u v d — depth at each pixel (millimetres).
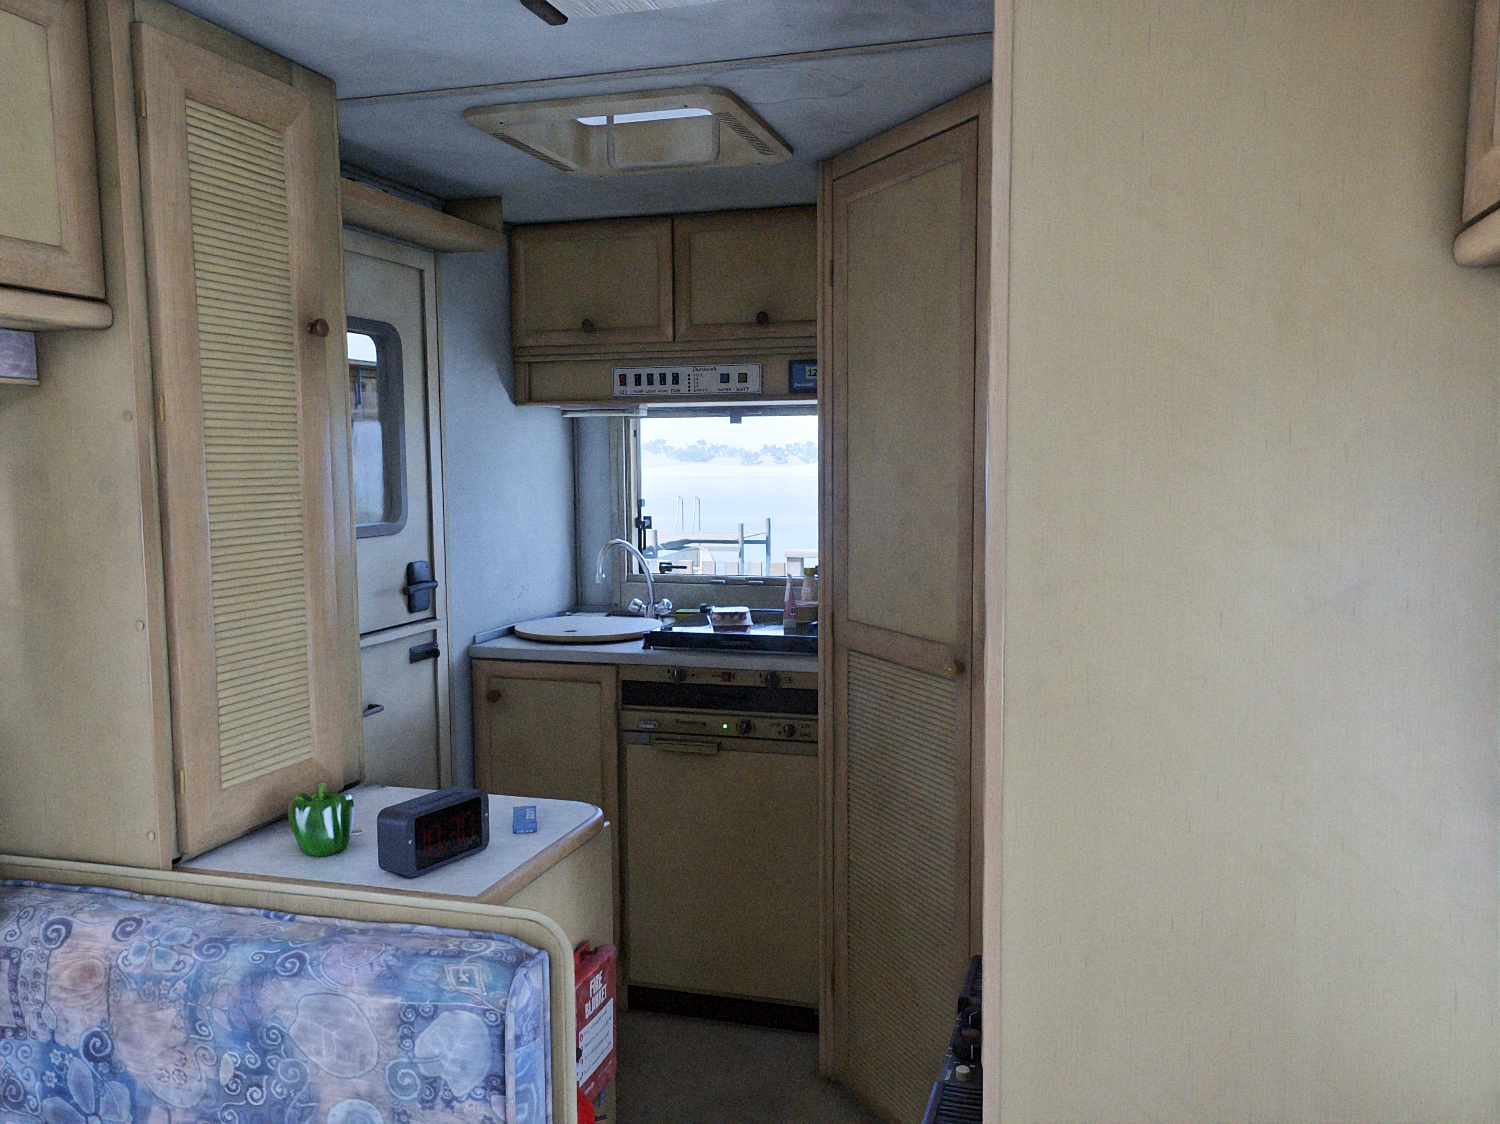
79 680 1631
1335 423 1164
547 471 3403
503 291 3144
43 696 1651
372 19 1680
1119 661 1242
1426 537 1151
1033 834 1284
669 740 2853
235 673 1728
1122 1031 1277
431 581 2768
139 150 1565
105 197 1546
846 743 2528
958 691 2129
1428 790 1171
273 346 1785
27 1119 1552
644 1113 2533
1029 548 1257
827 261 2494
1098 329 1218
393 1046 1385
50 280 1473
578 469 3571
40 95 1467
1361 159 1138
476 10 1646
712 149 2361
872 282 2350
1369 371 1152
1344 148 1141
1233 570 1202
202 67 1641
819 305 2518
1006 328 1240
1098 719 1253
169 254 1592
